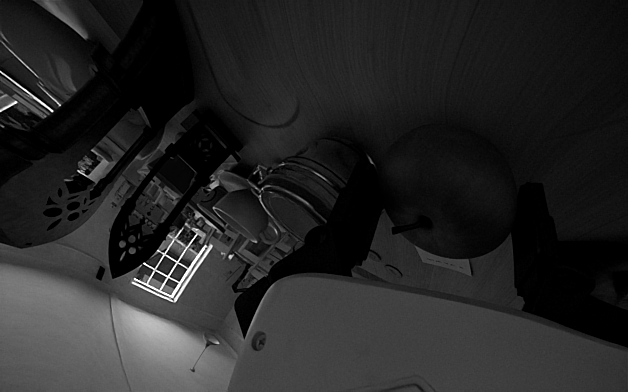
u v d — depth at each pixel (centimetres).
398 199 8.3
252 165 26.5
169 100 12.4
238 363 6.2
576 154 5.7
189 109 17.6
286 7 6.9
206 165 20.8
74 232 211.6
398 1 5.4
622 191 6.0
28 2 17.0
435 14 5.2
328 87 9.5
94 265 252.3
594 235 7.1
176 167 26.7
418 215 8.6
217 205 30.5
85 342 164.8
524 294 6.5
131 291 353.1
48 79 17.6
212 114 17.0
